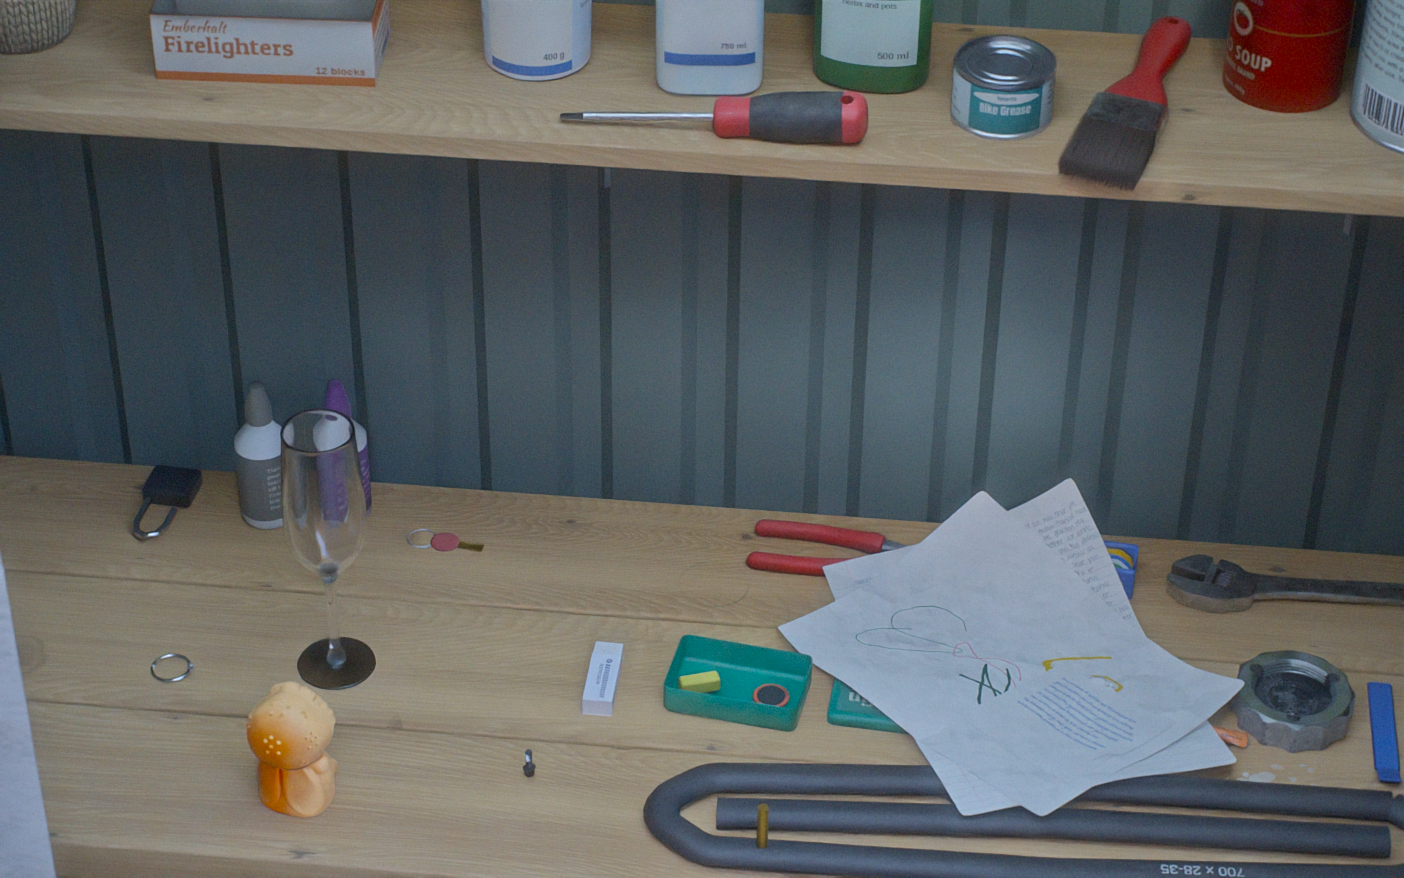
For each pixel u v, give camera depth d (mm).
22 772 1428
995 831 2026
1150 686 2155
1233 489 2302
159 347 2324
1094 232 2183
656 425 2318
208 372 2349
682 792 2048
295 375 2326
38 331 2327
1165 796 2052
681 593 2245
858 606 2225
